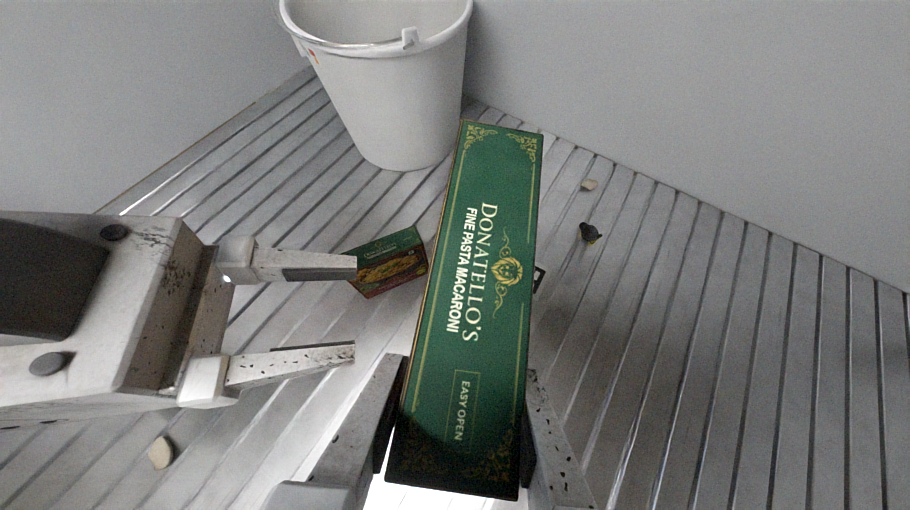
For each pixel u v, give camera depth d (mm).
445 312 91
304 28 500
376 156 624
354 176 651
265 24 680
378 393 82
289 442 431
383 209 616
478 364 87
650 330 526
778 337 530
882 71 383
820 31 384
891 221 504
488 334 90
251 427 447
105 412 104
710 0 415
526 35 584
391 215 611
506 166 114
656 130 594
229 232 578
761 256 604
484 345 89
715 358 509
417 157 623
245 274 128
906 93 386
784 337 539
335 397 459
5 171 470
